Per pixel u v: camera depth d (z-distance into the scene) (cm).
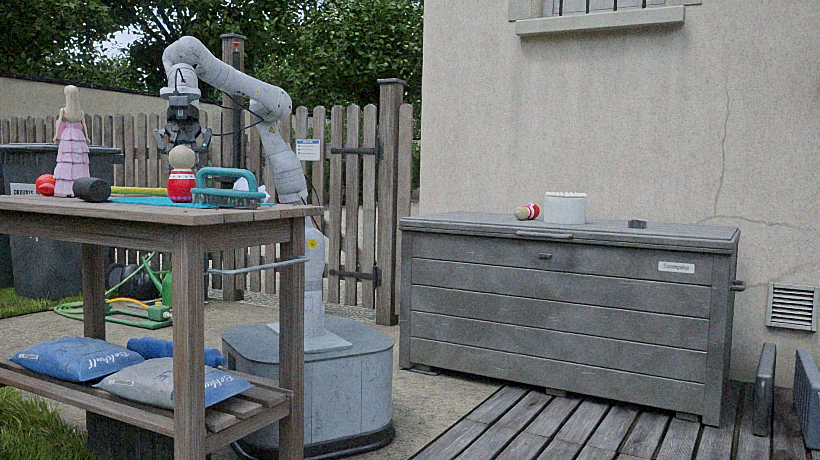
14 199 158.7
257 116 186.9
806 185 246.6
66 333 311.2
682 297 213.0
